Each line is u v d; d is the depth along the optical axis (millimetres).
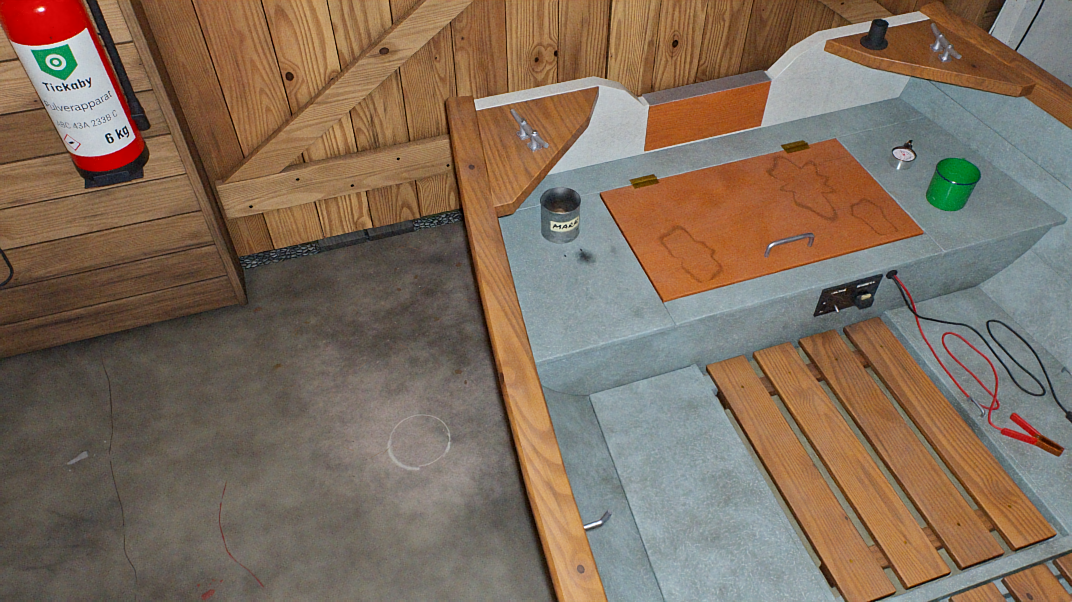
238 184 2296
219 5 1972
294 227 2499
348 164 2366
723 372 1737
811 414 1668
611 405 1680
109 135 1790
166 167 2062
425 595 1874
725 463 1591
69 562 1928
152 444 2135
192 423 2177
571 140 1662
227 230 2404
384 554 1938
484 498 2033
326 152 2350
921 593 1426
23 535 1972
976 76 1788
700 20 2450
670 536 1492
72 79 1678
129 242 2180
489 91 2383
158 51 1973
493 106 1720
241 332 2381
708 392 1701
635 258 1719
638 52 2457
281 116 2226
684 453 1606
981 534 1499
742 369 1742
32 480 2068
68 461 2103
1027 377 1728
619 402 1684
